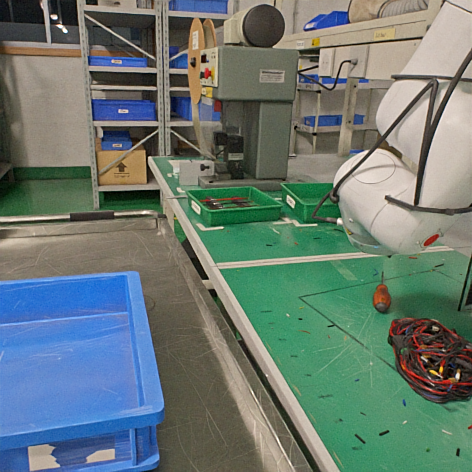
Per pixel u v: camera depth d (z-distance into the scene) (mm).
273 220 1132
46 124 4570
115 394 499
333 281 809
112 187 3766
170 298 730
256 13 1239
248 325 658
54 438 369
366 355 596
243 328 664
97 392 501
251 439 453
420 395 524
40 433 364
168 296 736
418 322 607
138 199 4124
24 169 4661
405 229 431
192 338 622
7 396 490
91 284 637
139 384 485
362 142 5556
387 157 464
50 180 4719
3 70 4302
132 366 547
